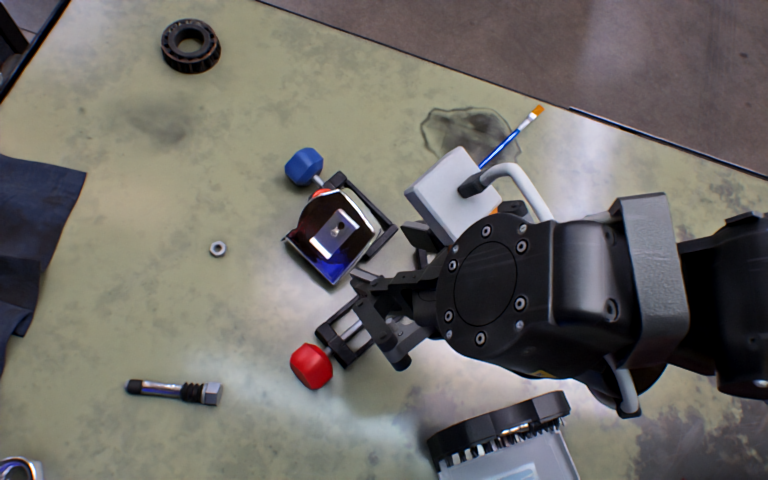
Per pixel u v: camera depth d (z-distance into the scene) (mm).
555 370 221
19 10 1645
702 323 221
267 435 471
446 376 509
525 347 203
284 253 527
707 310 226
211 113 565
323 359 463
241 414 474
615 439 511
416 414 494
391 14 1831
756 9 2074
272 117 574
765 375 180
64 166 525
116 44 577
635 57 1914
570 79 1843
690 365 226
